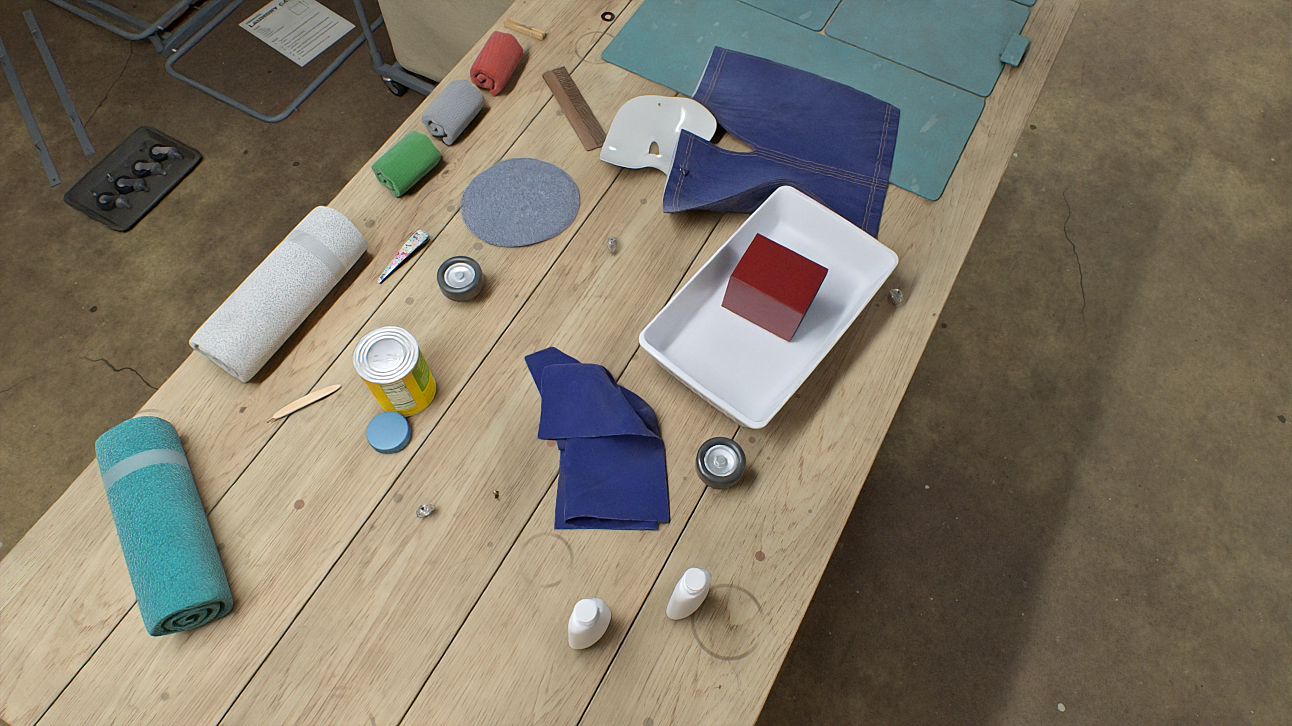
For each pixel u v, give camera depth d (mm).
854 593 1753
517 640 913
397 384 950
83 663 892
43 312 2008
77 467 1834
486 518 974
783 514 986
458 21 1936
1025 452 1908
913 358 1085
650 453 1011
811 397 1056
